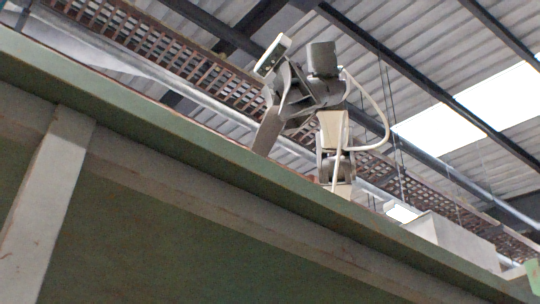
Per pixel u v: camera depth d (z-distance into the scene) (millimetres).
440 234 2651
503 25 4969
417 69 5656
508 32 5027
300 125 885
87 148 490
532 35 5032
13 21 4324
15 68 461
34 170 443
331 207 641
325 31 5335
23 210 420
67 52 4681
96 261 763
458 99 6010
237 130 7190
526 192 7722
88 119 506
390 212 3922
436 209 5359
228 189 589
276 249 723
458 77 5685
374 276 695
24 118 467
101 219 667
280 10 4316
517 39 5093
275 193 612
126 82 6542
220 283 817
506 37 4872
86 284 829
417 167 7440
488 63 5439
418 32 5223
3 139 541
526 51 5210
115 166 509
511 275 1464
